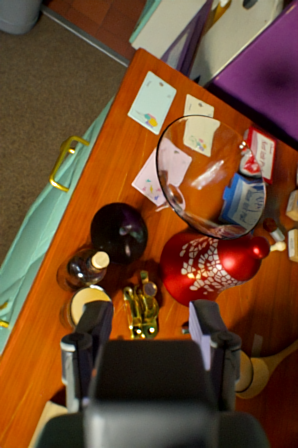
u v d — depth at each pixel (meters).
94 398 0.070
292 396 0.596
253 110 0.811
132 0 2.004
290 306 0.650
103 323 0.169
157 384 0.074
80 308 0.425
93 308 0.181
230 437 0.090
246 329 0.594
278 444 0.559
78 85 1.688
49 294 0.473
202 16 1.118
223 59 0.783
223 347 0.149
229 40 0.806
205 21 1.068
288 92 0.750
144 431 0.068
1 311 0.769
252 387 0.559
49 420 0.097
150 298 0.514
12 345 0.439
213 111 0.706
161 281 0.550
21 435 0.415
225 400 0.119
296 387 0.605
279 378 0.595
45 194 1.098
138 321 0.506
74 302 0.424
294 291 0.664
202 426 0.068
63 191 0.723
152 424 0.068
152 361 0.082
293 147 0.870
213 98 0.716
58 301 0.476
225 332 0.157
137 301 0.518
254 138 0.708
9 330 0.534
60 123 1.591
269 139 0.727
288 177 0.747
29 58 1.615
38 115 1.555
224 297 0.593
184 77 0.697
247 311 0.605
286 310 0.643
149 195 0.583
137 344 0.088
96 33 1.824
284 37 0.658
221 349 0.147
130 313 0.502
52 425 0.094
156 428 0.068
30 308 0.458
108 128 0.587
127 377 0.076
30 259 0.704
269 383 0.583
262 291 0.631
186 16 1.574
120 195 0.562
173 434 0.068
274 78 0.732
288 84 0.735
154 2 1.569
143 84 0.644
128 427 0.068
